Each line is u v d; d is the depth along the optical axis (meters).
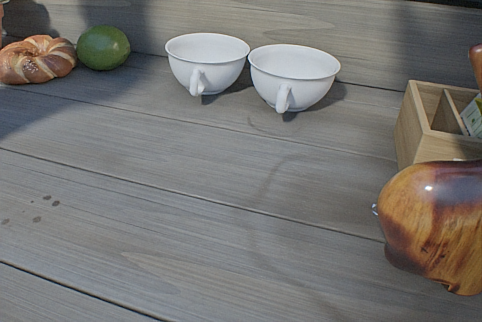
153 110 0.470
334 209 0.326
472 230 0.227
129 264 0.282
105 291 0.263
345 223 0.312
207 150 0.400
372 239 0.300
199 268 0.278
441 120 0.369
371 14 0.478
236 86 0.523
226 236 0.303
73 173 0.371
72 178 0.364
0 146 0.409
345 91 0.509
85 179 0.363
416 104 0.349
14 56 0.530
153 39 0.601
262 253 0.289
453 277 0.247
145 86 0.525
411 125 0.352
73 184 0.357
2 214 0.325
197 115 0.460
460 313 0.241
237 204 0.334
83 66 0.582
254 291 0.261
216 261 0.283
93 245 0.297
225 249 0.293
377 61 0.500
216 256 0.287
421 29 0.465
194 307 0.252
